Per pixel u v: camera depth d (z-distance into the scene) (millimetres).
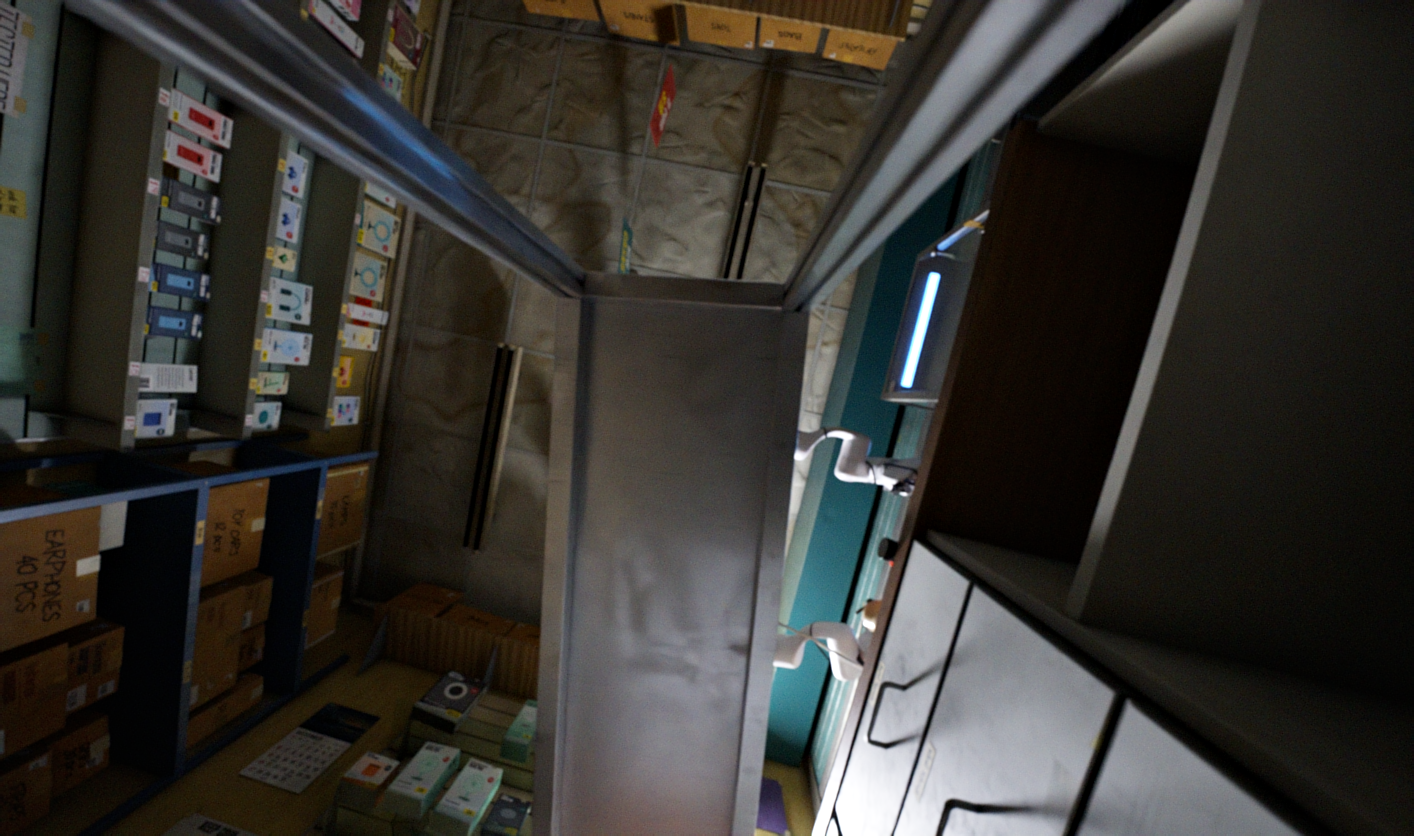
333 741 1732
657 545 651
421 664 2221
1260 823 223
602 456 647
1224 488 369
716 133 2273
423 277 2477
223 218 1514
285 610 1842
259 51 174
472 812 1398
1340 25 331
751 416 622
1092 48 2078
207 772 1509
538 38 2311
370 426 2478
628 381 634
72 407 1252
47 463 1242
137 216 1182
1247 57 340
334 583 2037
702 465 635
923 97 164
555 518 621
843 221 281
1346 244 344
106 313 1216
